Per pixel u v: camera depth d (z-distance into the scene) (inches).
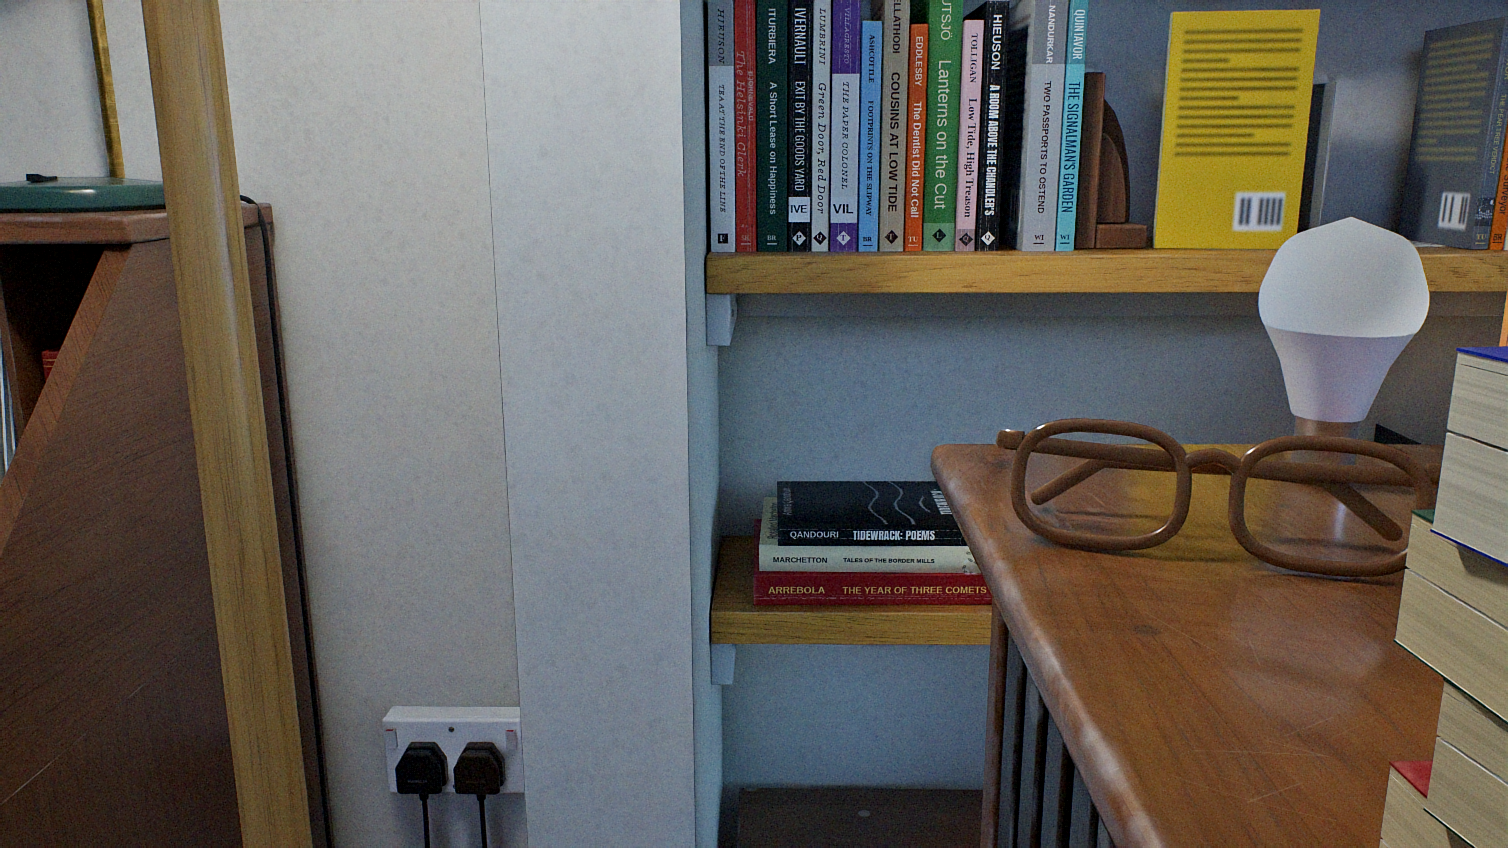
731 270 34.99
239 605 20.29
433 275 43.07
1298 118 35.22
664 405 28.75
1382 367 16.03
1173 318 42.93
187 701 36.04
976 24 34.54
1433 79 37.96
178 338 35.48
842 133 35.32
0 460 36.88
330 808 47.61
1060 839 14.64
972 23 34.53
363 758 47.97
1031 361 43.42
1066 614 12.21
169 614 34.97
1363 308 15.43
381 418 44.44
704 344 35.32
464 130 41.79
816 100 35.18
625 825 31.61
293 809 21.56
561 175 27.45
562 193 27.55
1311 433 16.68
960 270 34.85
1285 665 10.98
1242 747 9.48
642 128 27.15
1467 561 6.10
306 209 42.58
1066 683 10.73
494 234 27.81
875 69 34.89
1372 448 13.13
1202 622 11.99
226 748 38.60
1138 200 41.92
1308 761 9.26
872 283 35.00
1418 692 10.43
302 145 42.03
